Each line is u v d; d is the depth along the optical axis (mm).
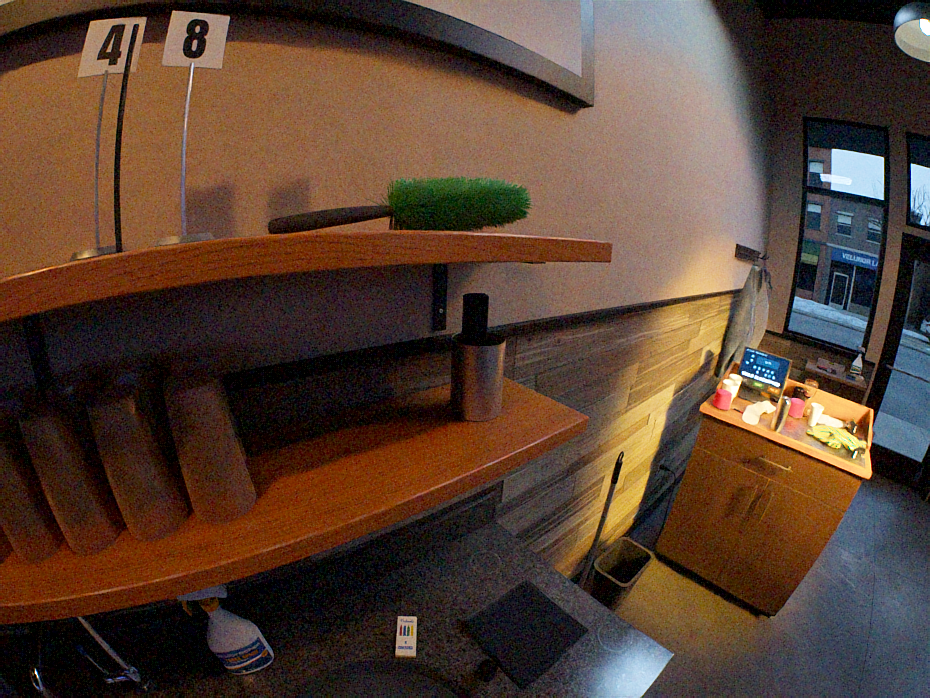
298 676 490
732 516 1384
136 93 288
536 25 592
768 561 1225
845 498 949
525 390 734
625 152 953
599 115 842
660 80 993
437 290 685
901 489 1833
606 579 1413
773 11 1902
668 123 1081
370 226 575
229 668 442
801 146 2269
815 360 2563
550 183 798
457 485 466
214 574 281
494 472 506
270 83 402
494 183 539
